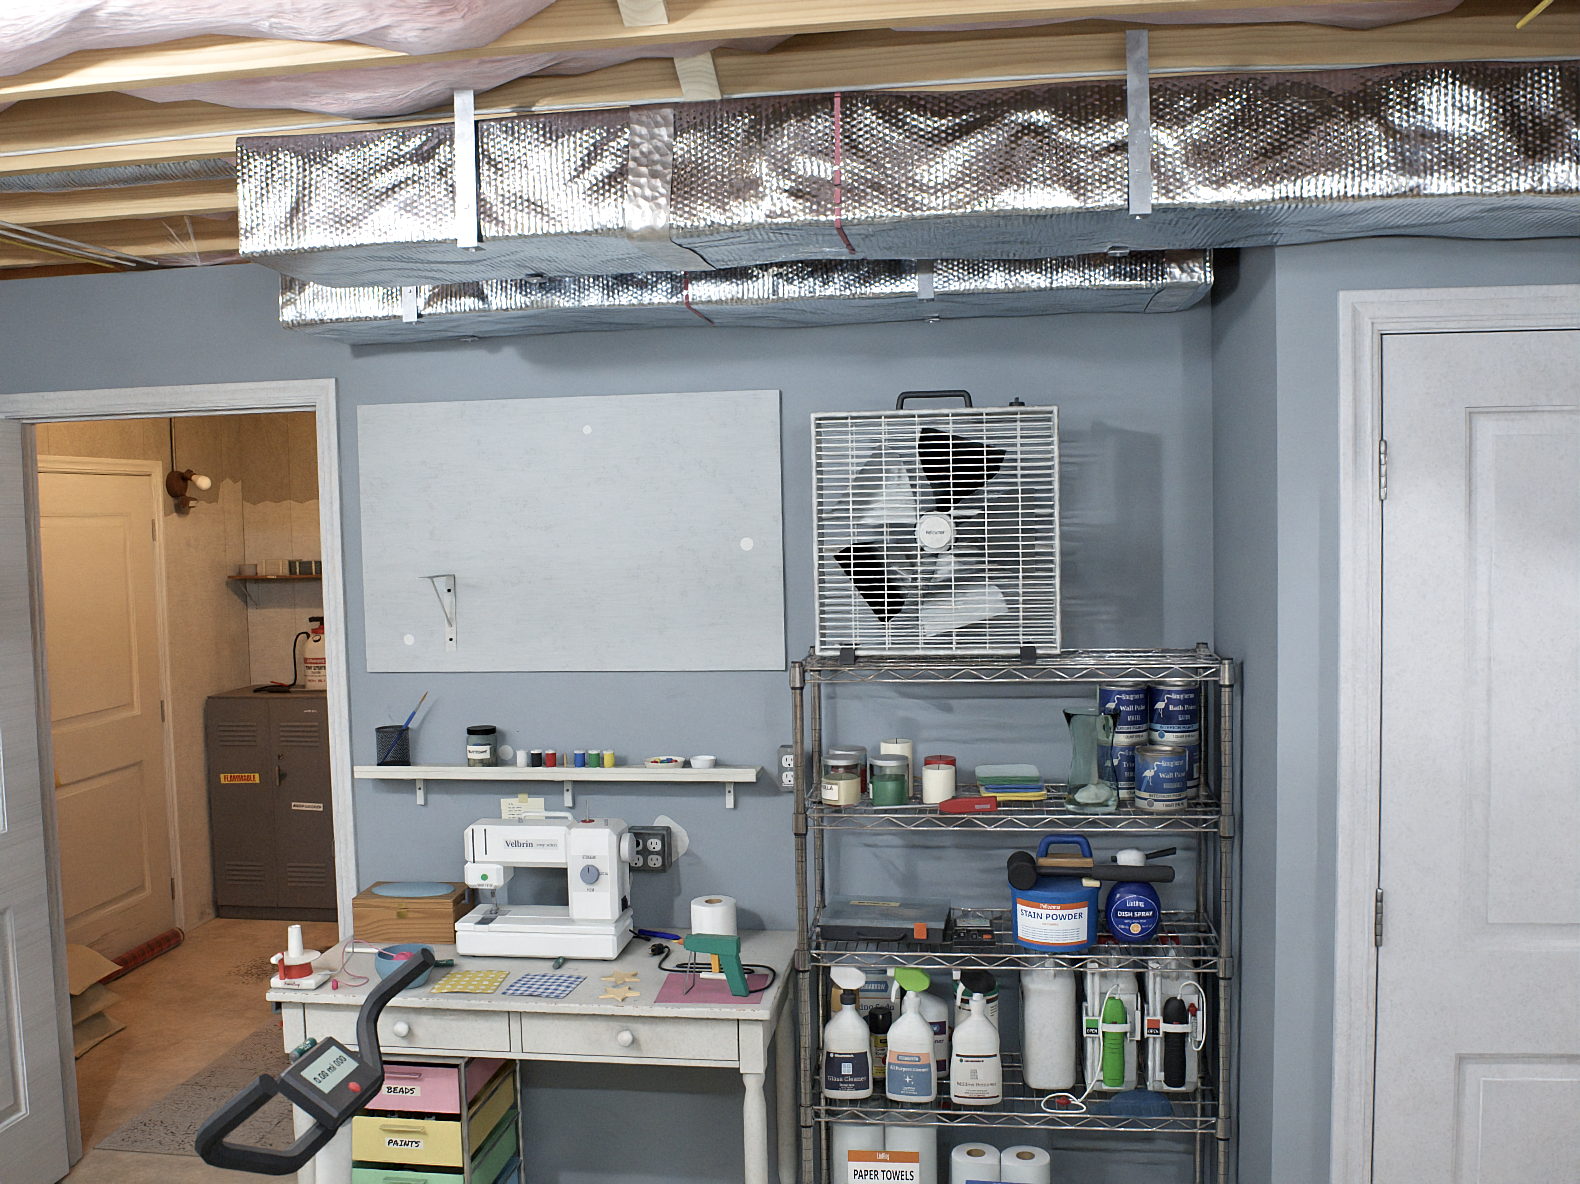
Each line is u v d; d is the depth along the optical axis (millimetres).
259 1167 1539
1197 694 2999
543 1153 3490
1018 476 3022
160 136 2401
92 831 5308
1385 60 2125
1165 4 1788
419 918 3295
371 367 3420
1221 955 2841
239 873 6101
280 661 6487
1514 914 2454
